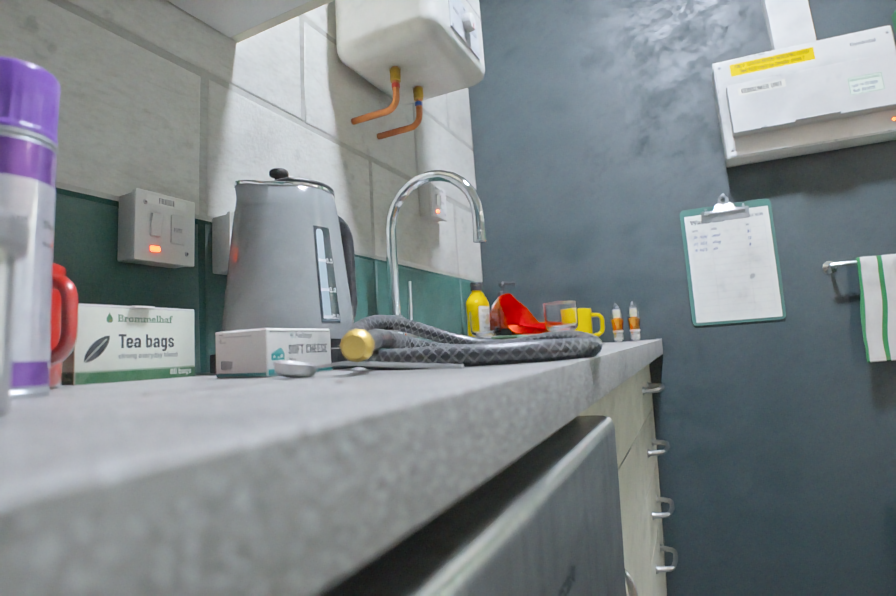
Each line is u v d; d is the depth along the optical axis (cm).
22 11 53.8
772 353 131.8
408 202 131.1
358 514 13.9
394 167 126.4
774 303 132.1
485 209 171.7
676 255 144.6
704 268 140.5
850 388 123.2
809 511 124.7
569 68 162.8
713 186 141.6
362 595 17.0
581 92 160.4
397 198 105.6
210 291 74.0
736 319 135.9
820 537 123.0
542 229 162.6
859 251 124.7
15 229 18.0
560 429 47.6
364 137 115.6
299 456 12.1
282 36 93.8
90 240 59.0
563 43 164.3
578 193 158.5
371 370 47.4
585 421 51.2
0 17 51.7
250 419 14.5
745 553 130.2
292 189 59.3
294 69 96.1
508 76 171.9
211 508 9.8
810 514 124.5
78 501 7.6
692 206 143.6
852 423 122.3
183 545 9.1
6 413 18.9
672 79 148.5
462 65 109.0
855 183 126.1
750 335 134.6
